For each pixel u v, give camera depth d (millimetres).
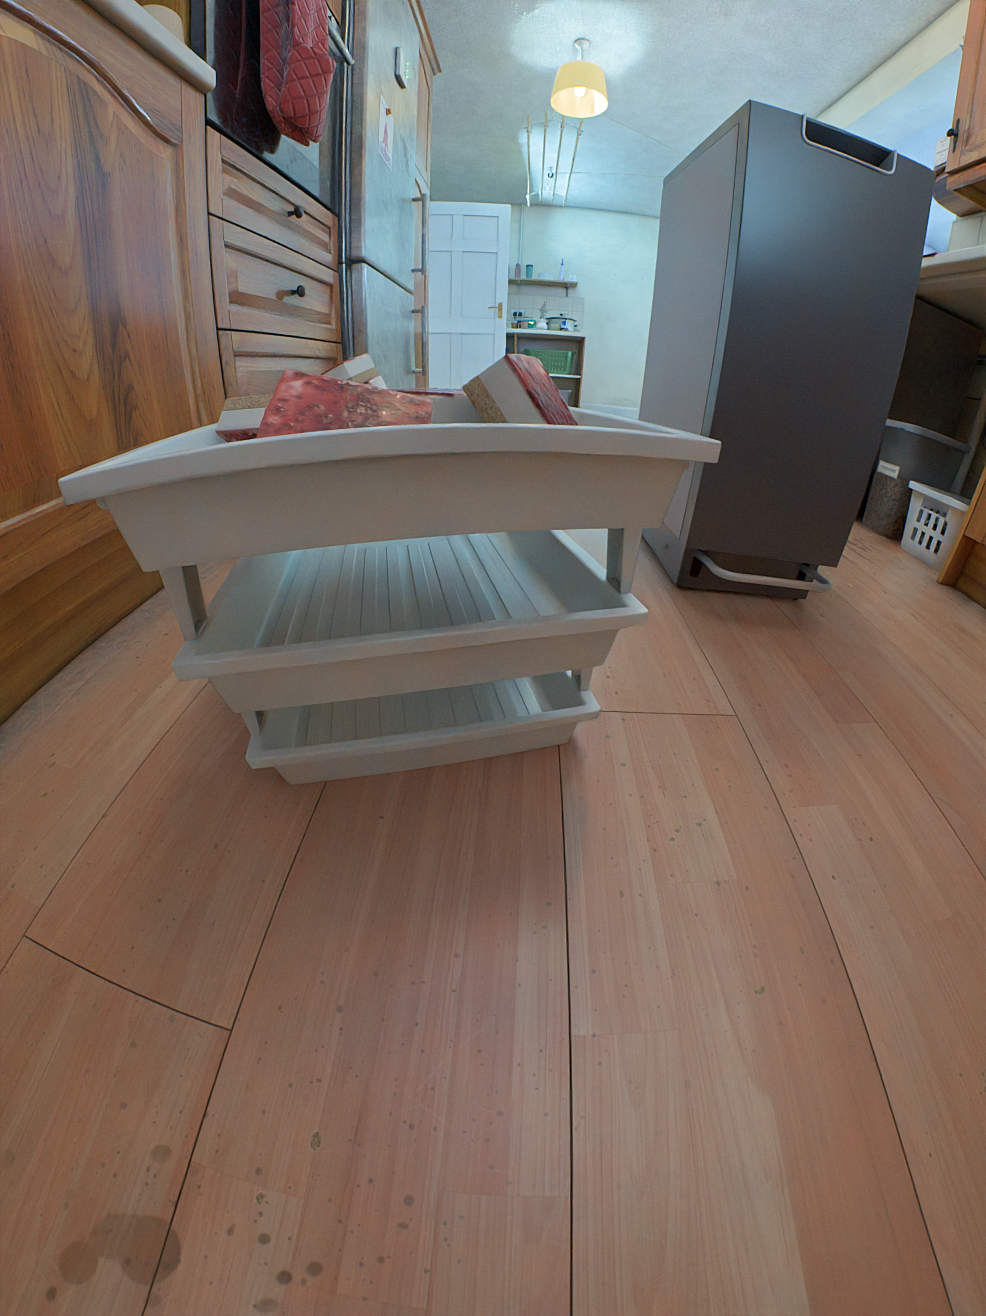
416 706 418
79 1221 67
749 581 553
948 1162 89
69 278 278
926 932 209
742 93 1248
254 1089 148
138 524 140
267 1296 67
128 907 218
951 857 256
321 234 791
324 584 384
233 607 275
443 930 243
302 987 202
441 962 225
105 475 118
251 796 316
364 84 612
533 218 3439
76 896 213
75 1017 148
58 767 305
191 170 368
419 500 172
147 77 224
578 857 291
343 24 493
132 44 182
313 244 771
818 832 298
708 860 286
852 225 310
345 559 434
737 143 296
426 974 218
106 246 305
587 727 406
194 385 557
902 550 1057
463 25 1003
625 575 277
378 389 184
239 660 210
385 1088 161
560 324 3878
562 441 162
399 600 361
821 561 586
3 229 183
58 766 306
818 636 570
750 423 484
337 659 227
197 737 363
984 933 194
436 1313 71
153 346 443
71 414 346
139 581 570
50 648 409
